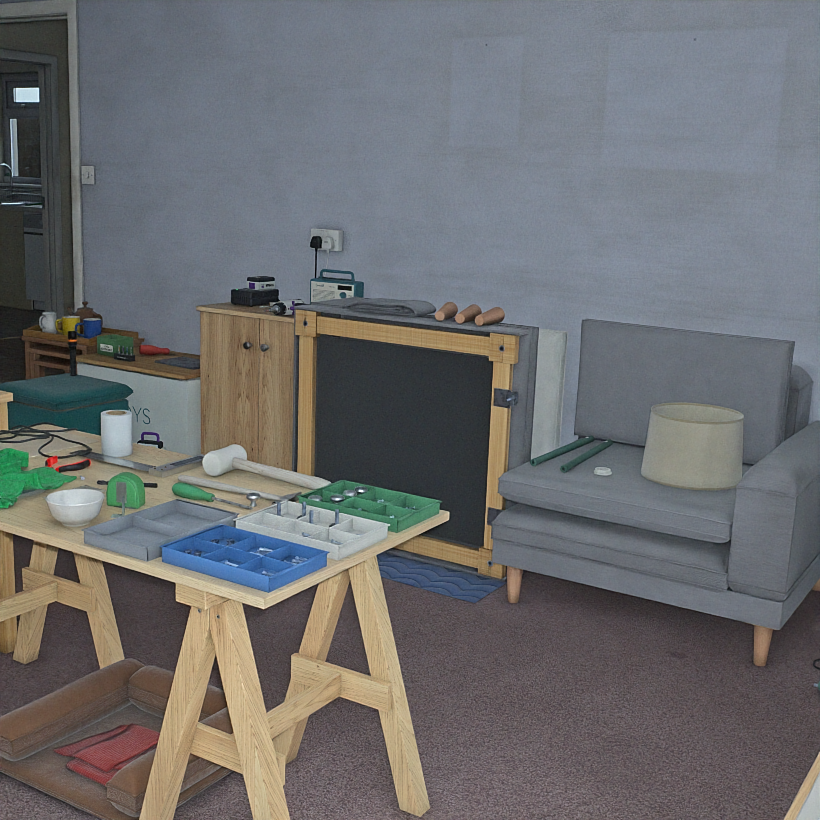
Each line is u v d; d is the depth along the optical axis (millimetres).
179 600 1926
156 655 3038
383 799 2383
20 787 2372
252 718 1954
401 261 4493
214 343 4491
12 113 10474
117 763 2371
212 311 4453
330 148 4586
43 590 2760
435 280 4423
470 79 4200
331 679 2319
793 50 3577
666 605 3538
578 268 4093
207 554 1918
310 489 2414
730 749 2648
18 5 5396
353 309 3897
